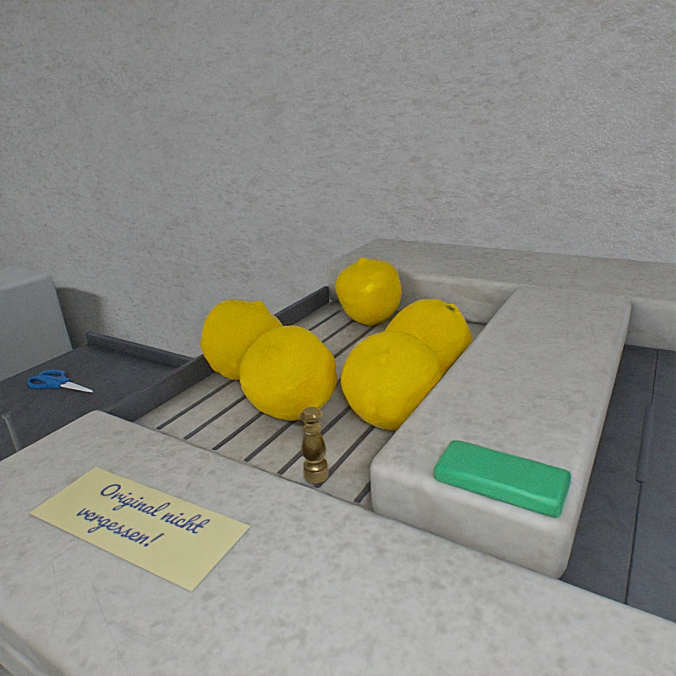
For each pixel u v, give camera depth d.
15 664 0.256
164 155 1.047
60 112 1.159
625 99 0.628
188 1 0.888
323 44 0.795
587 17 0.618
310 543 0.265
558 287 0.521
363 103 0.797
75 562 0.262
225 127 0.945
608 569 0.268
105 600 0.240
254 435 0.405
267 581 0.245
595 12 0.612
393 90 0.766
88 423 0.380
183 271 1.144
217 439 0.402
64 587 0.248
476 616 0.223
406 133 0.780
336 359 0.517
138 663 0.212
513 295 0.501
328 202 0.892
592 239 0.703
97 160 1.155
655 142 0.628
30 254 1.439
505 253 0.641
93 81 1.072
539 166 0.704
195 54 0.920
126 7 0.960
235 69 0.890
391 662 0.207
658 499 0.310
